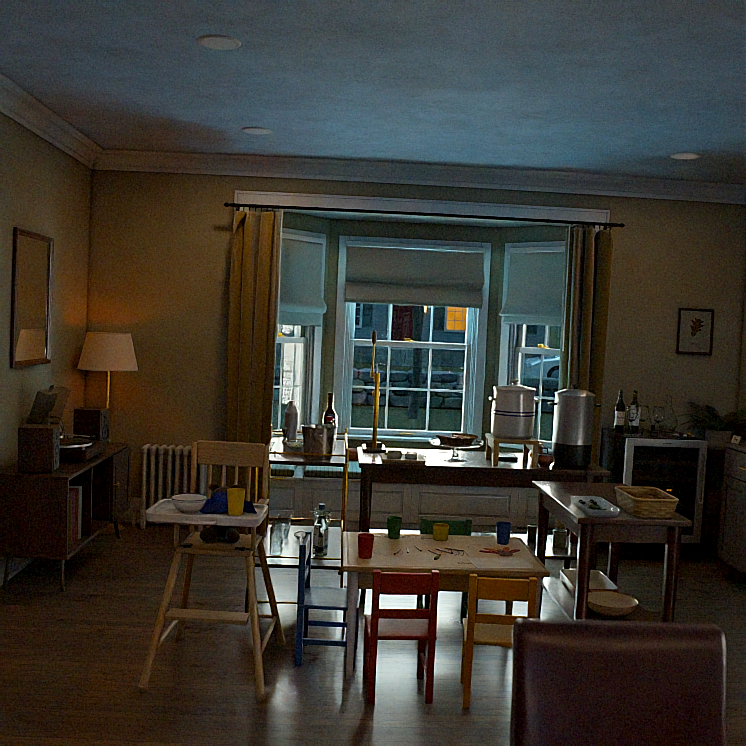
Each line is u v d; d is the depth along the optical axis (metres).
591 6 2.973
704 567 5.628
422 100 4.351
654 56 3.468
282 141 5.493
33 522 4.465
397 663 3.806
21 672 3.487
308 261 6.530
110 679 3.476
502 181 6.147
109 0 3.108
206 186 6.088
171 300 6.126
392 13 3.145
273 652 3.868
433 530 4.051
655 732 1.518
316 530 4.446
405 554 3.762
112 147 5.887
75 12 3.242
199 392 6.173
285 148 5.712
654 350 6.292
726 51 3.347
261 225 5.859
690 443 5.711
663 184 6.138
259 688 3.366
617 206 6.218
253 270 5.938
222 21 3.301
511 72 3.801
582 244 5.963
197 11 3.199
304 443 4.341
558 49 3.454
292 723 3.175
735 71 3.591
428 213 5.911
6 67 4.007
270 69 3.921
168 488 6.003
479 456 4.959
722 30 3.120
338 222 6.736
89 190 6.021
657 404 6.317
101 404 6.149
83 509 4.911
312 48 3.594
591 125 4.688
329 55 3.680
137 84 4.253
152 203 6.080
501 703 3.428
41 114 4.782
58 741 2.931
